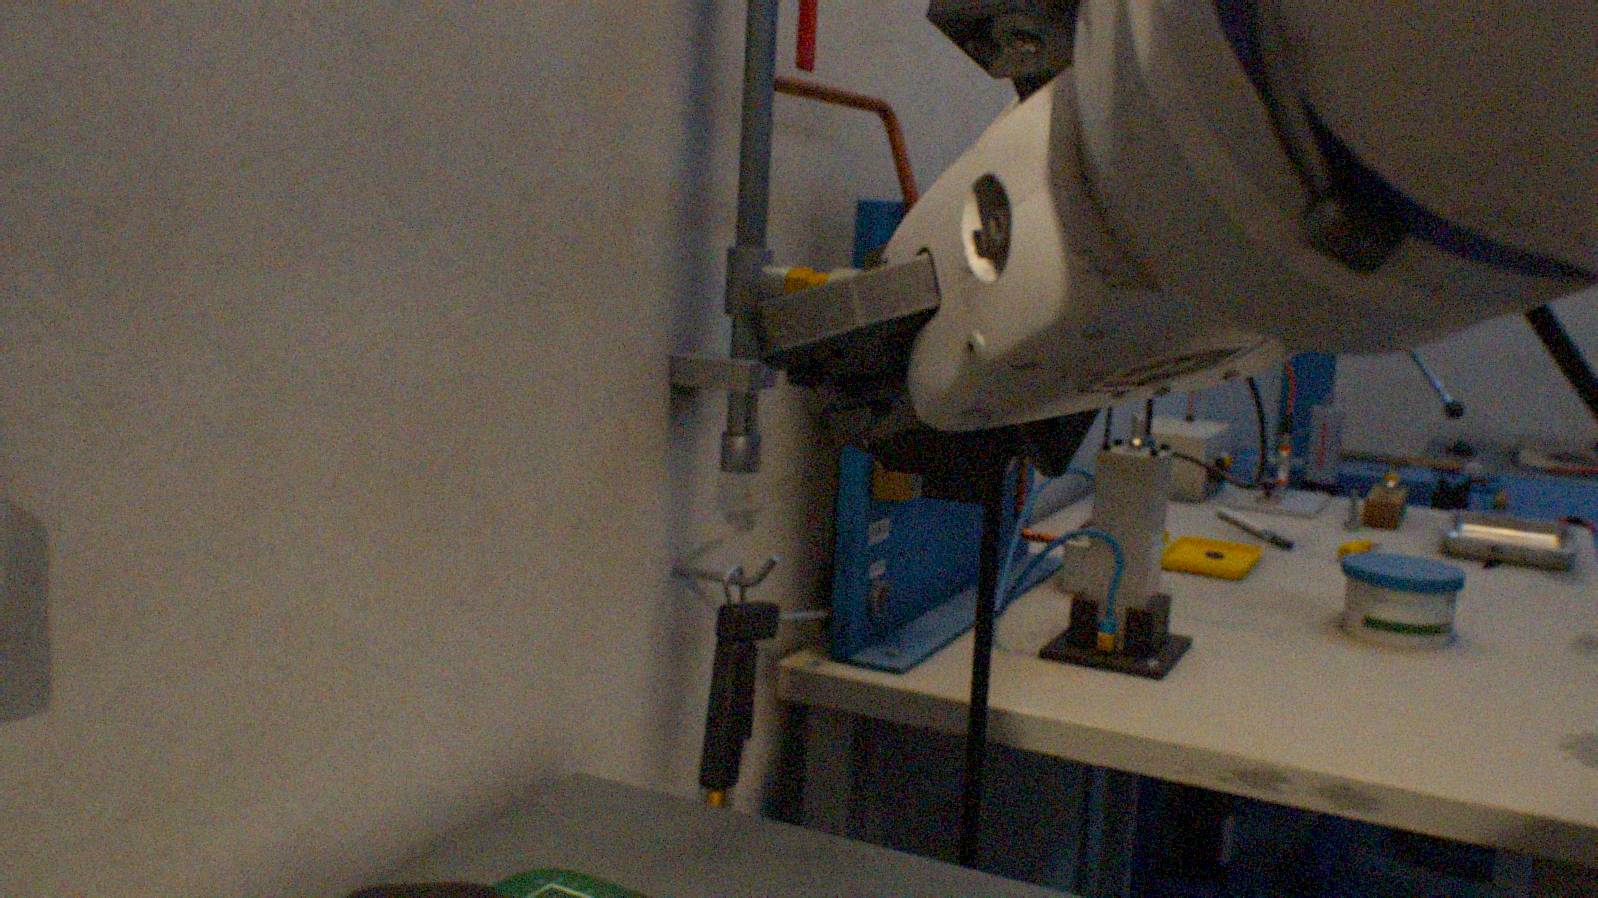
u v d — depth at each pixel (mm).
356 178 713
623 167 917
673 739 1061
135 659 629
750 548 1135
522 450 858
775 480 1160
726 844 834
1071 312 282
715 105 1009
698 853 821
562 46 847
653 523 1001
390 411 754
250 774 697
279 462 690
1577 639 1383
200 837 673
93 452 599
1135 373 330
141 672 633
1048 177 275
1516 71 167
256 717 696
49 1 558
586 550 931
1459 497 2295
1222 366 349
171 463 634
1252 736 1064
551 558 897
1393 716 1127
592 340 909
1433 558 1707
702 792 1111
